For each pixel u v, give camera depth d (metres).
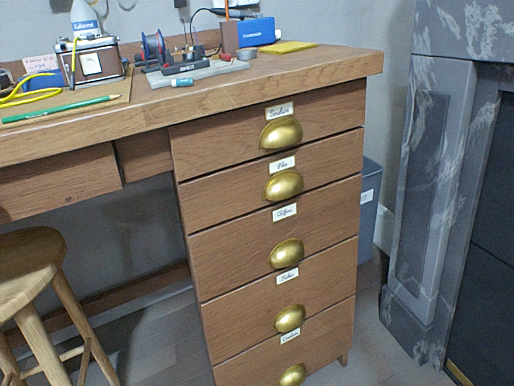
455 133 0.679
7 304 0.552
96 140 0.439
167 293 1.287
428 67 0.712
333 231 0.723
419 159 0.783
